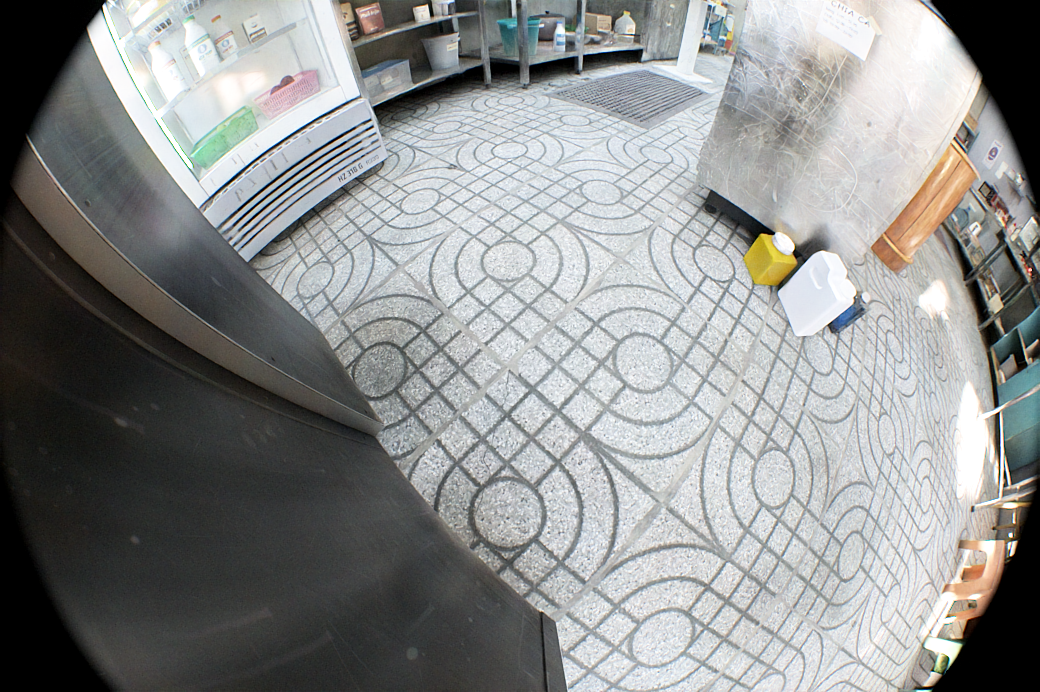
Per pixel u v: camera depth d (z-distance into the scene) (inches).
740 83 16.79
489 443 21.58
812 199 19.08
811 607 12.29
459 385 23.63
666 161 36.94
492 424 22.19
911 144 6.82
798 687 7.92
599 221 30.98
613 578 16.80
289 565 4.33
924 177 7.23
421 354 24.95
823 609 11.73
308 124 26.76
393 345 25.46
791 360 22.84
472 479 20.47
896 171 9.66
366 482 11.60
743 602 14.33
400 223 32.48
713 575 15.89
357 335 26.11
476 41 54.34
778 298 25.98
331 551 6.00
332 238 32.53
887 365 21.19
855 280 27.09
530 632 9.98
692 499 18.75
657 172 35.48
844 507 15.82
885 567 10.99
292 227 34.79
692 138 41.12
